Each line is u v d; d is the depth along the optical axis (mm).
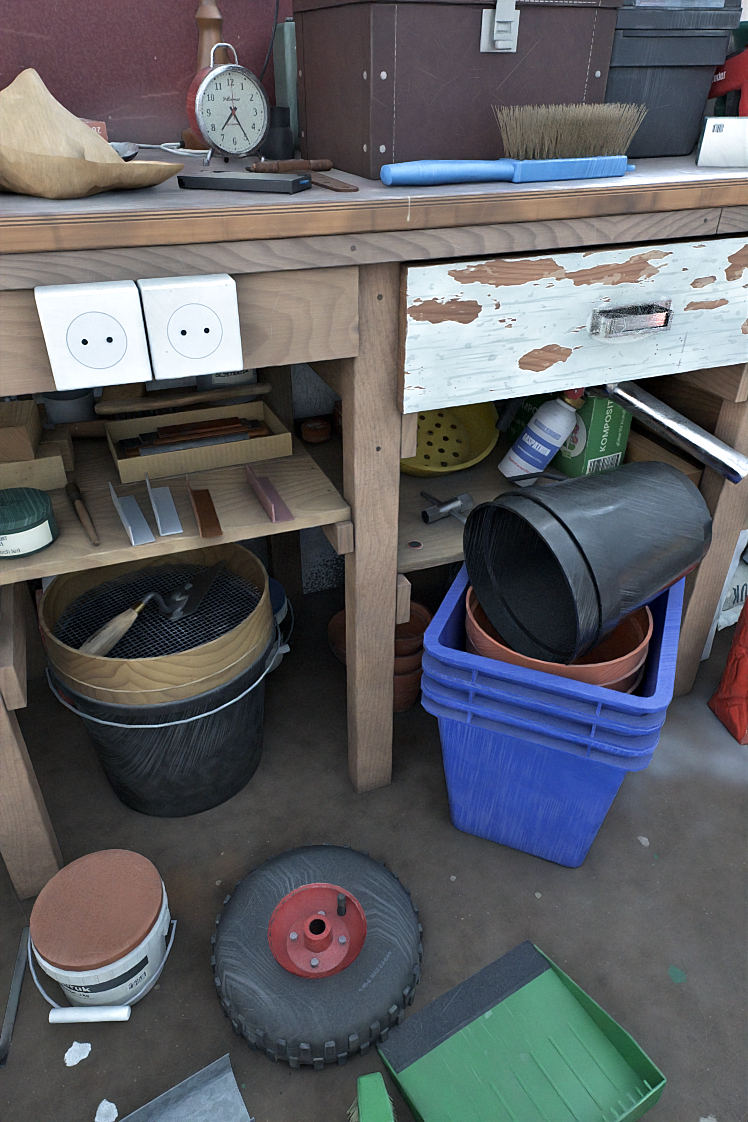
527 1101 863
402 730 1341
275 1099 866
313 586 1689
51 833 1053
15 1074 888
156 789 1137
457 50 806
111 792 1225
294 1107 859
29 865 1039
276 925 970
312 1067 893
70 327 661
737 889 1088
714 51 980
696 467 1302
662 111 1005
